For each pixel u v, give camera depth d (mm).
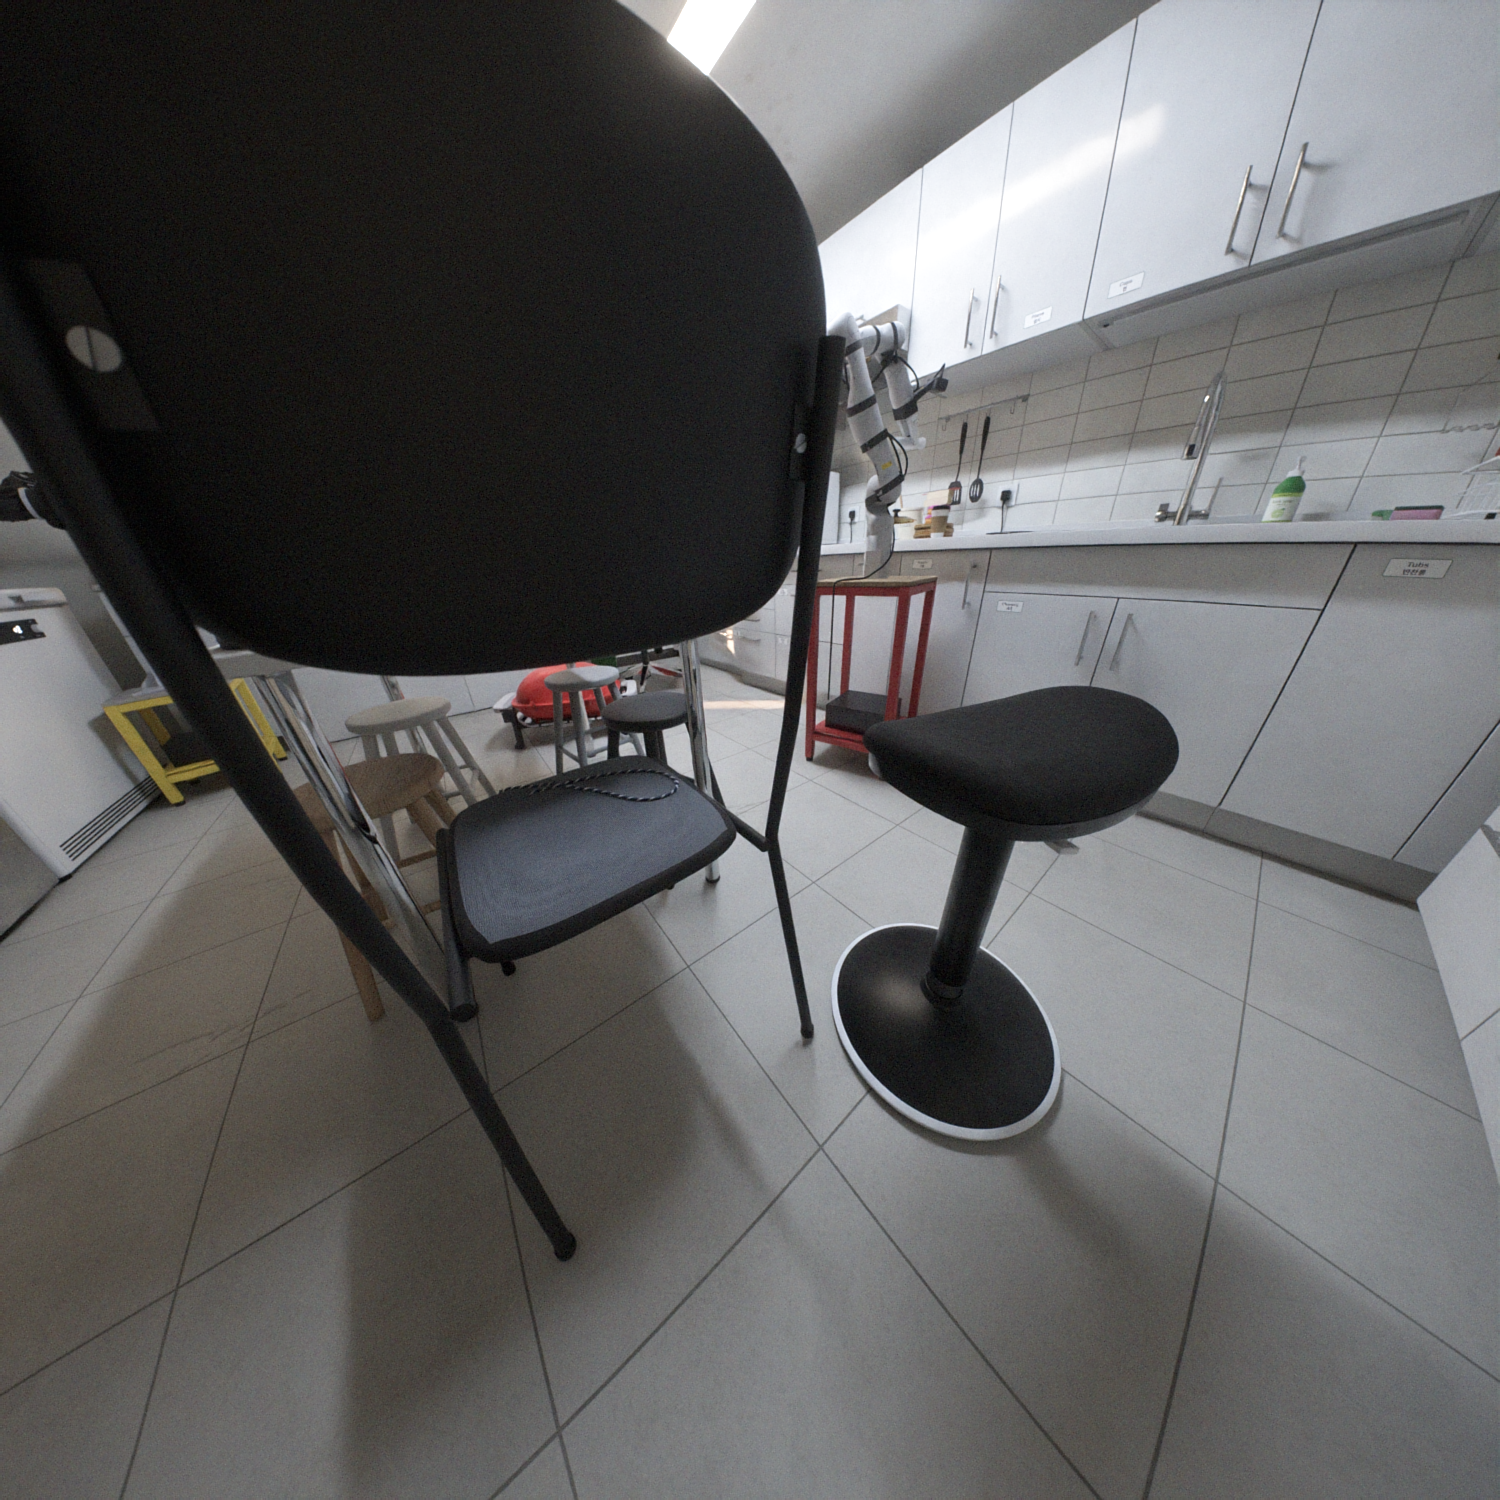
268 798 205
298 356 149
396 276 152
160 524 155
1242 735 1024
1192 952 833
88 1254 452
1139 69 918
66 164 103
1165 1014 723
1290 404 1095
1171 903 956
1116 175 1019
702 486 275
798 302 265
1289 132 793
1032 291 1241
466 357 175
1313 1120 558
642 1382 395
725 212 207
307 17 110
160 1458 327
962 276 1368
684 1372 402
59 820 1152
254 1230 491
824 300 285
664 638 316
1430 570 731
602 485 234
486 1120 405
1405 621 774
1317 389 1049
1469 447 892
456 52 130
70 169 104
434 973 699
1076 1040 695
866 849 1199
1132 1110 596
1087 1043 689
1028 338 1290
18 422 112
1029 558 1290
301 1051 711
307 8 109
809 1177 551
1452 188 675
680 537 281
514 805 651
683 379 234
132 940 939
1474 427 844
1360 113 720
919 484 2021
